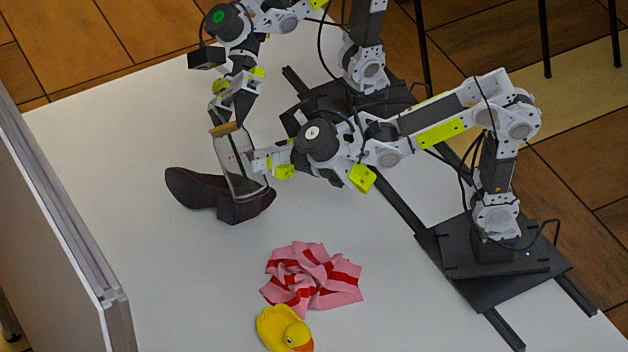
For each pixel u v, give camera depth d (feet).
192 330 7.534
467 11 13.346
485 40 12.998
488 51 12.871
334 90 8.885
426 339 7.465
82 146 8.679
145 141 8.707
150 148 8.656
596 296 10.573
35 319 6.519
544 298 7.675
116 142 8.703
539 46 12.918
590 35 13.035
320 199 8.292
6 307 10.011
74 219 4.549
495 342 7.443
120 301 4.280
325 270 7.747
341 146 6.782
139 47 12.986
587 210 11.276
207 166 8.525
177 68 9.257
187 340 7.482
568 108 12.242
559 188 11.475
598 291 10.611
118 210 8.244
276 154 6.995
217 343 7.463
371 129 6.837
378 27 8.133
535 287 7.738
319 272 7.710
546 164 11.707
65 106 8.974
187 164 8.541
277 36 9.507
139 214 8.216
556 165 11.686
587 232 11.087
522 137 6.902
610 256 10.886
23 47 13.009
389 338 7.474
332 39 9.474
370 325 7.545
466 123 6.770
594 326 7.518
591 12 13.307
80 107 8.965
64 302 5.042
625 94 12.377
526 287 7.630
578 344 7.425
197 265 7.898
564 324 7.532
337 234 8.069
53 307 5.493
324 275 7.744
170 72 9.225
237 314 7.616
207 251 7.980
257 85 7.405
